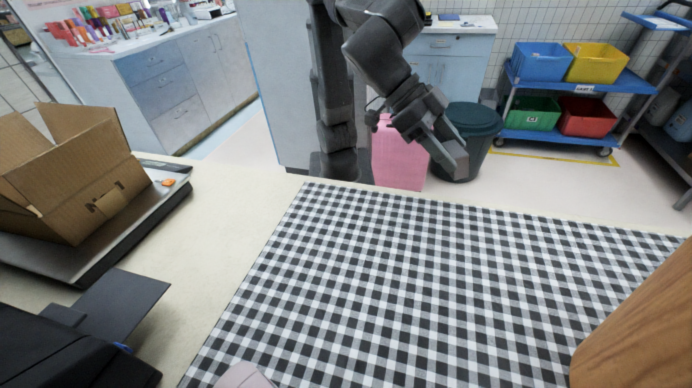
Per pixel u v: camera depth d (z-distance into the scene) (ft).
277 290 1.538
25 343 0.935
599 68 5.901
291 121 5.985
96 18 6.572
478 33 6.070
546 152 7.356
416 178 5.892
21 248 1.649
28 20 5.855
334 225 1.881
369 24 1.327
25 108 2.420
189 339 1.367
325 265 1.645
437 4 7.119
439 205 1.975
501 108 7.786
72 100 7.111
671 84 6.882
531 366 1.205
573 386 1.117
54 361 0.880
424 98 1.400
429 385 1.172
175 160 2.603
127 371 1.056
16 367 0.849
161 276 1.650
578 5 6.401
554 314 1.366
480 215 1.883
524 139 7.884
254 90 10.692
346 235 1.810
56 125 1.936
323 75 2.507
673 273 0.751
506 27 7.039
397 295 1.481
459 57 6.480
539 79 6.353
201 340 1.361
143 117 6.780
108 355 0.976
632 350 0.832
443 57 6.573
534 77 6.351
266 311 1.451
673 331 0.704
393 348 1.287
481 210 1.918
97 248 1.619
